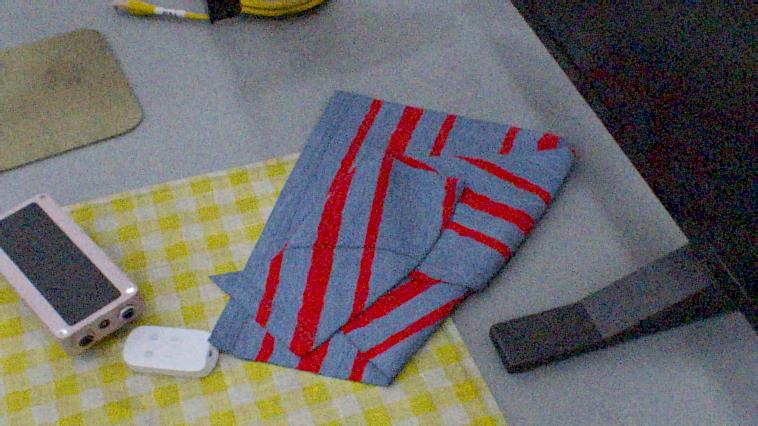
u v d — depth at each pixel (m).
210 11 0.662
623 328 0.571
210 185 0.687
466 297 0.616
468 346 0.590
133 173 0.697
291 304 0.606
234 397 0.565
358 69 0.779
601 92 0.589
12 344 0.592
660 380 0.571
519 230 0.638
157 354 0.573
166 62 0.787
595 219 0.662
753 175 0.452
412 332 0.582
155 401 0.563
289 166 0.700
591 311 0.587
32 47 0.800
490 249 0.626
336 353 0.584
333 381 0.572
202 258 0.640
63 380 0.574
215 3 0.658
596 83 0.592
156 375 0.576
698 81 0.477
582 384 0.570
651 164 0.551
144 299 0.616
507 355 0.568
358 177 0.660
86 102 0.749
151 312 0.609
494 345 0.584
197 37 0.811
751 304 0.482
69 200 0.679
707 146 0.485
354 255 0.628
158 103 0.752
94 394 0.567
